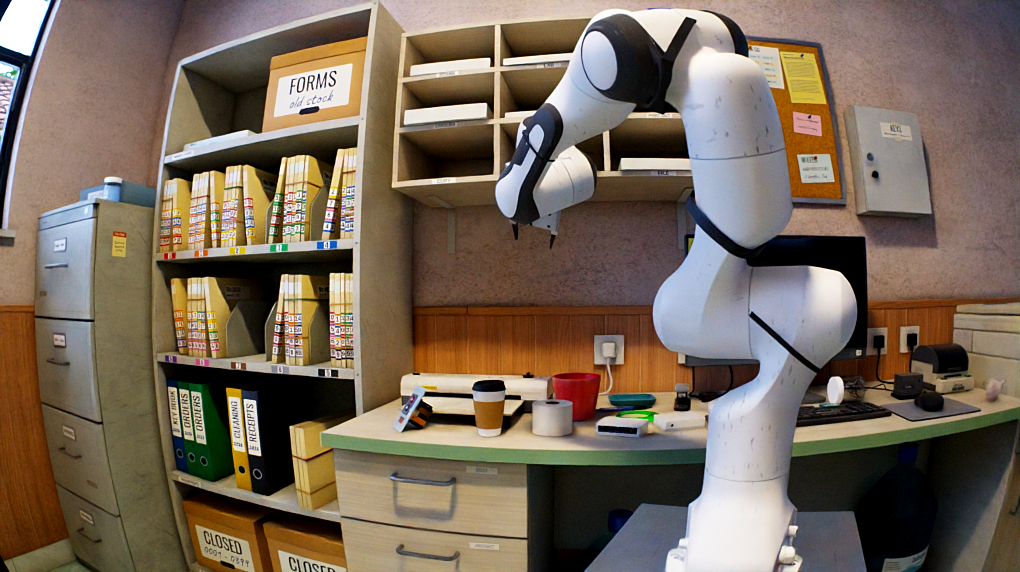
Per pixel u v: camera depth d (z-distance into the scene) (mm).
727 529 513
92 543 1144
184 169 1488
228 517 1340
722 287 548
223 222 1330
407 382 1279
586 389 1138
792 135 1418
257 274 1692
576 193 901
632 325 1495
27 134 1120
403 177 1327
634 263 1507
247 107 1725
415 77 1285
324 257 1477
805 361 514
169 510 1358
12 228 1105
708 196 523
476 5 1604
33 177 1186
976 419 764
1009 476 765
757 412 535
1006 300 1253
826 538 597
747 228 505
